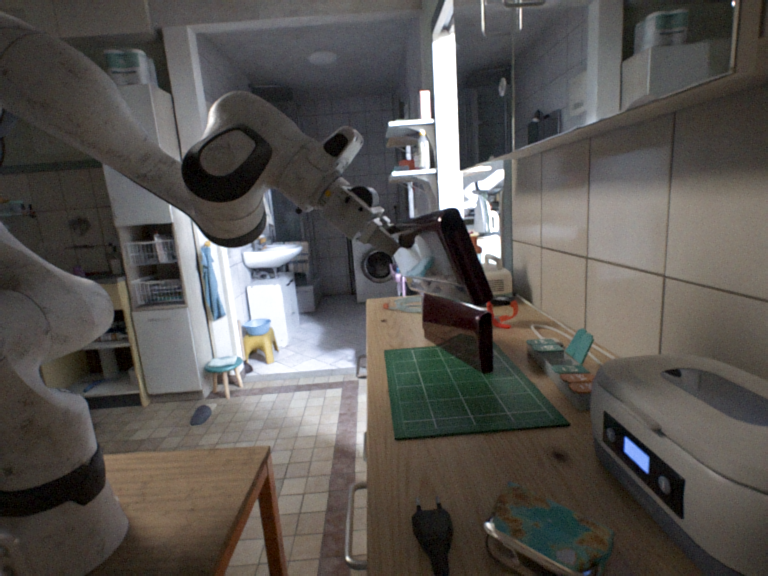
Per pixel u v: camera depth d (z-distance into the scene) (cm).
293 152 50.6
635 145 60.2
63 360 257.2
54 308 51.1
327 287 519.9
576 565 27.6
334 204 50.3
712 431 28.2
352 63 367.4
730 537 25.8
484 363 64.2
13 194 256.7
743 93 42.8
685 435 29.0
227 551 57.2
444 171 219.9
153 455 78.1
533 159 96.6
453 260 38.9
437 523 33.7
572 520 31.0
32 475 49.2
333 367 286.4
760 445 26.2
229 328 264.9
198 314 252.8
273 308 332.0
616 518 34.6
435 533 32.8
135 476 72.1
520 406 53.3
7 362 44.9
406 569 31.3
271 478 78.1
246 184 47.6
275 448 193.6
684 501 28.8
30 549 49.0
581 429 47.7
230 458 75.2
